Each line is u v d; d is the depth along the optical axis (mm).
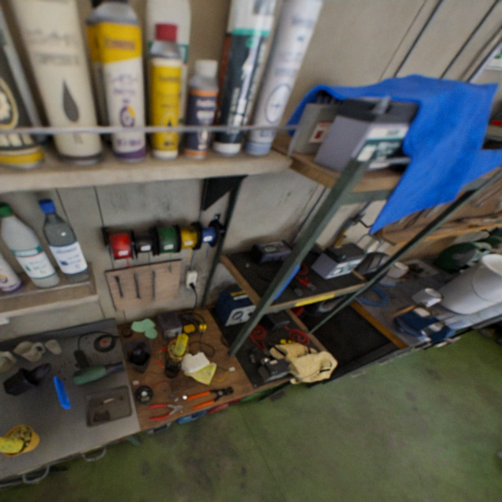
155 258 816
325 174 410
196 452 1496
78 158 358
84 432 783
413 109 344
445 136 369
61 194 544
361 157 387
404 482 1442
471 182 489
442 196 459
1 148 322
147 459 1457
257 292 734
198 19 389
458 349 2160
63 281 666
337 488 1405
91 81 409
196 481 1394
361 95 374
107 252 725
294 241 983
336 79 530
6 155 329
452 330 1005
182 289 1025
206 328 1107
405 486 1428
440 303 1295
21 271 686
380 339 1247
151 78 328
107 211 617
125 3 262
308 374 931
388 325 1177
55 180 346
